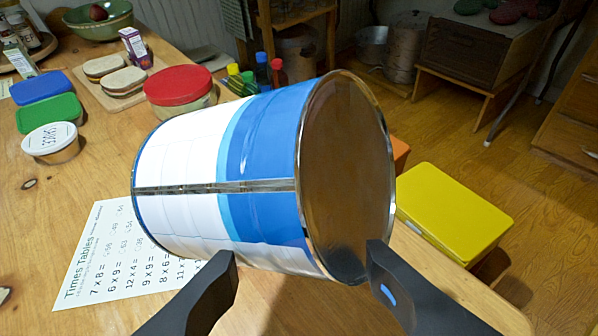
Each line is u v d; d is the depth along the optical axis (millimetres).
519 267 1259
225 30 1945
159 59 1032
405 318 158
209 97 810
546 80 1946
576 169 1559
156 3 1640
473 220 670
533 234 1355
